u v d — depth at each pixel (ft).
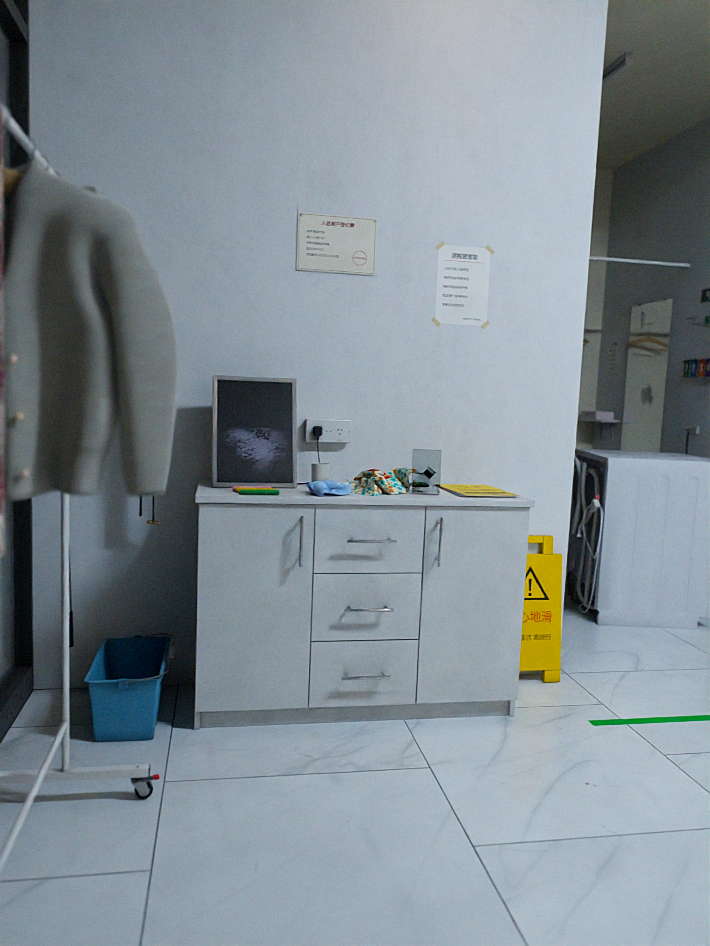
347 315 9.212
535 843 6.334
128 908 5.346
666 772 7.652
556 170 9.481
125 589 9.105
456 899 5.587
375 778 7.292
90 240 4.341
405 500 8.180
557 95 9.372
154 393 4.526
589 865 6.064
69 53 8.317
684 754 8.064
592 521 13.026
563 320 9.729
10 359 4.217
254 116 8.748
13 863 5.789
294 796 6.909
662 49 12.691
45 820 6.370
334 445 9.369
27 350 4.339
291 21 8.701
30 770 6.580
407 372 9.432
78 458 4.415
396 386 9.427
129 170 8.569
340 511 8.102
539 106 9.347
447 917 5.390
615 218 19.191
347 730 8.301
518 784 7.291
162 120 8.571
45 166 5.311
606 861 6.126
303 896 5.550
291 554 8.058
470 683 8.616
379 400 9.408
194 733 8.077
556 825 6.615
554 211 9.538
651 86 14.185
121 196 8.585
